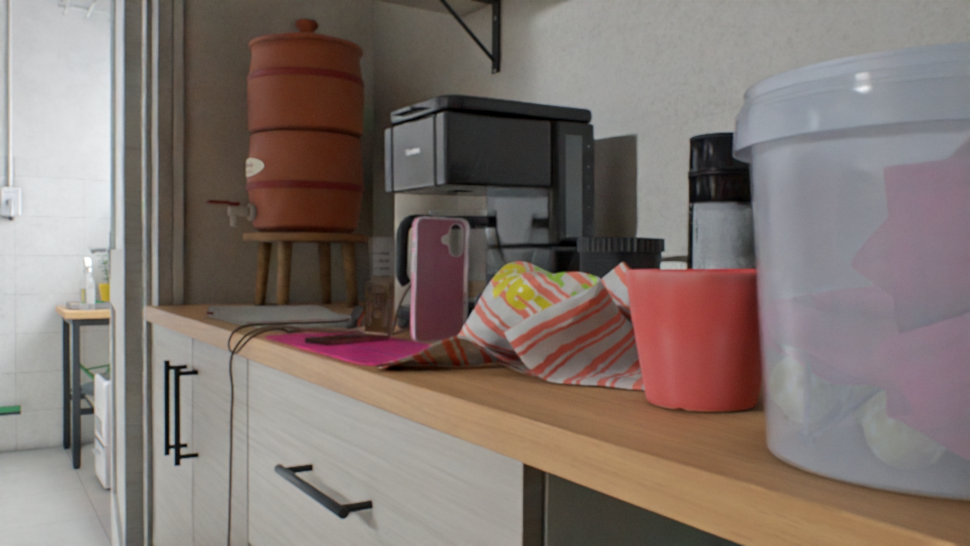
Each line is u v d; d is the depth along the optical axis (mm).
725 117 1050
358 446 806
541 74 1387
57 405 4241
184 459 1467
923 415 354
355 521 814
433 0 1495
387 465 750
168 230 1704
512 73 1460
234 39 1782
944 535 307
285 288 1581
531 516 572
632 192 1198
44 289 4197
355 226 1676
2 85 4074
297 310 1423
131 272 1798
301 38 1569
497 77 1502
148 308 1647
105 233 4346
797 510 354
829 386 419
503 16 1484
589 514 598
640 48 1182
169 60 1697
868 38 881
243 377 1144
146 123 1734
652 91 1162
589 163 1137
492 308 755
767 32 993
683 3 1110
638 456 439
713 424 513
